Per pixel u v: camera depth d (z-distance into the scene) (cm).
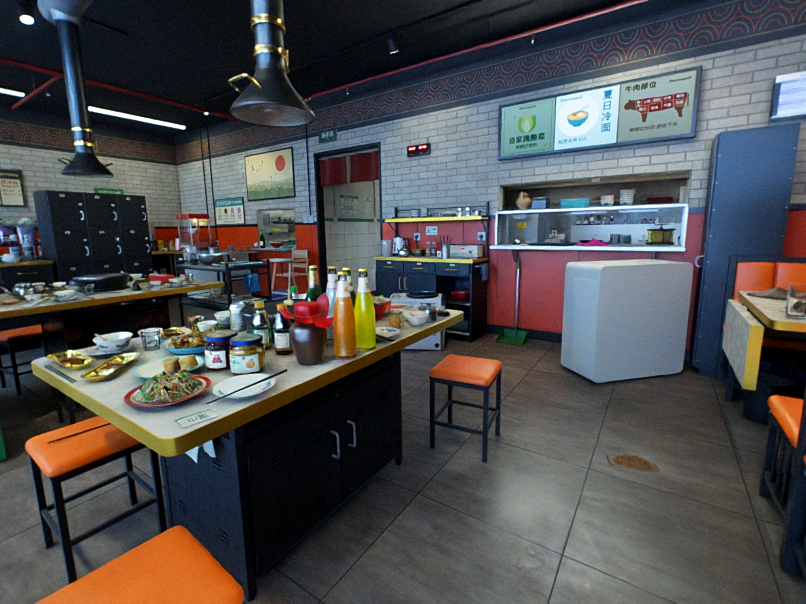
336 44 387.1
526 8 329.4
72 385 105.8
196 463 129.6
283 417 128.1
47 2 251.6
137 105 559.9
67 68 261.2
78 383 107.1
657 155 324.5
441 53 411.0
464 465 190.9
